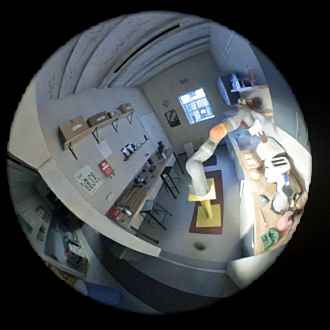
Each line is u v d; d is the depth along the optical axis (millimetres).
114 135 1815
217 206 1502
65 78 591
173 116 3122
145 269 1024
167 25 408
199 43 972
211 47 998
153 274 907
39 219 1240
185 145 3403
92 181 1332
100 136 1557
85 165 1276
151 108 3097
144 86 2759
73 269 780
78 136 1016
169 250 1242
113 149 1761
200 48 1198
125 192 1798
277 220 274
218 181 1977
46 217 1783
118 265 1171
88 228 2552
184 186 2447
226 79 1253
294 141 285
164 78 2375
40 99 500
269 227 296
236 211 1217
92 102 1418
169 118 3224
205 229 1289
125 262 1221
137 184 1848
